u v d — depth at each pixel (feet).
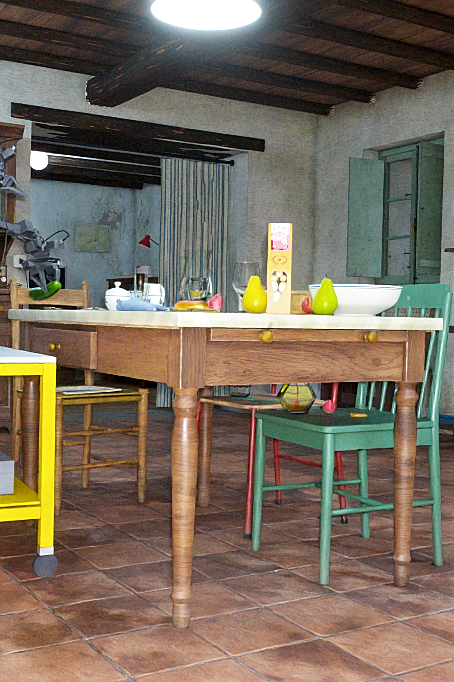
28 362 8.080
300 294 8.691
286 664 6.307
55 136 21.017
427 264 19.523
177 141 21.323
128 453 15.664
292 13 13.733
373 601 7.750
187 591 6.985
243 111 22.258
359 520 10.850
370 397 9.739
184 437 6.900
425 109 19.930
